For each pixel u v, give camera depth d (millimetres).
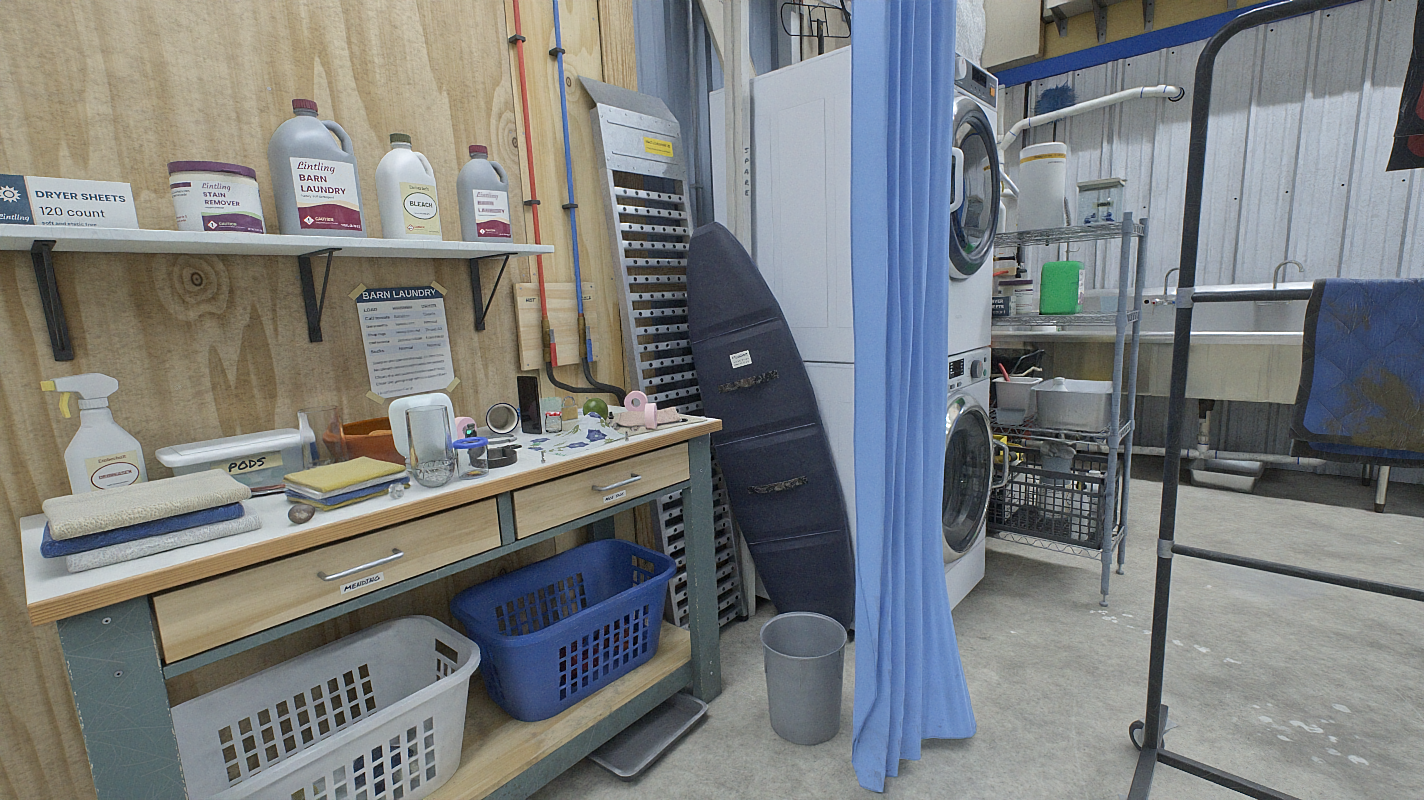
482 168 1581
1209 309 3867
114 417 1236
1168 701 1790
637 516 2291
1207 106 1202
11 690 1163
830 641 1805
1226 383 3398
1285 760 1559
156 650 905
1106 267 4255
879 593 1399
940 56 1477
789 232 2112
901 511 1468
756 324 2062
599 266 2091
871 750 1479
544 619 2034
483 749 1490
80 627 845
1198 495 3446
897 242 1325
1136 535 2948
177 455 1177
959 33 4037
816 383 2136
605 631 1890
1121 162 4127
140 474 1184
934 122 1501
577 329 2018
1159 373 3586
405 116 1597
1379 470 3071
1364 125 3383
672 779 1580
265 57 1373
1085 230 2276
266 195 1392
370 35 1524
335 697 1579
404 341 1634
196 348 1322
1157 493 3505
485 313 1755
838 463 2127
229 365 1366
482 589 1757
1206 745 1618
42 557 946
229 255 1351
